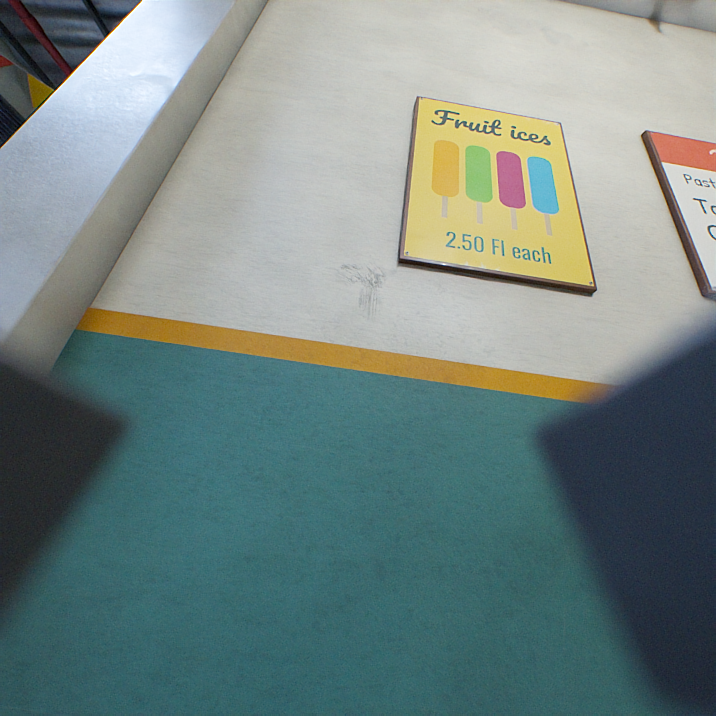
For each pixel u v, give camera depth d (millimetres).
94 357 354
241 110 558
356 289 429
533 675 280
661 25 903
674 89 754
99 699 247
